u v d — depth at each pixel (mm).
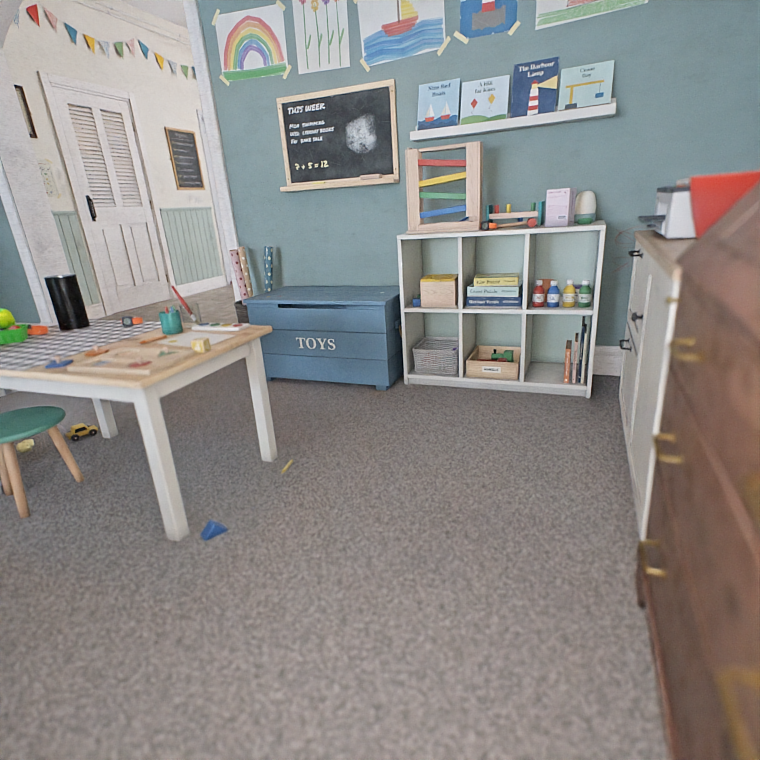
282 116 2719
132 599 1264
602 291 2432
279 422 2238
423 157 2533
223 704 981
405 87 2457
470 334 2575
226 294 5929
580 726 899
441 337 2746
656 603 961
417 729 909
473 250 2498
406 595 1208
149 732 943
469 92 2339
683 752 722
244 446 2032
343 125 2619
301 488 1697
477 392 2425
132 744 925
